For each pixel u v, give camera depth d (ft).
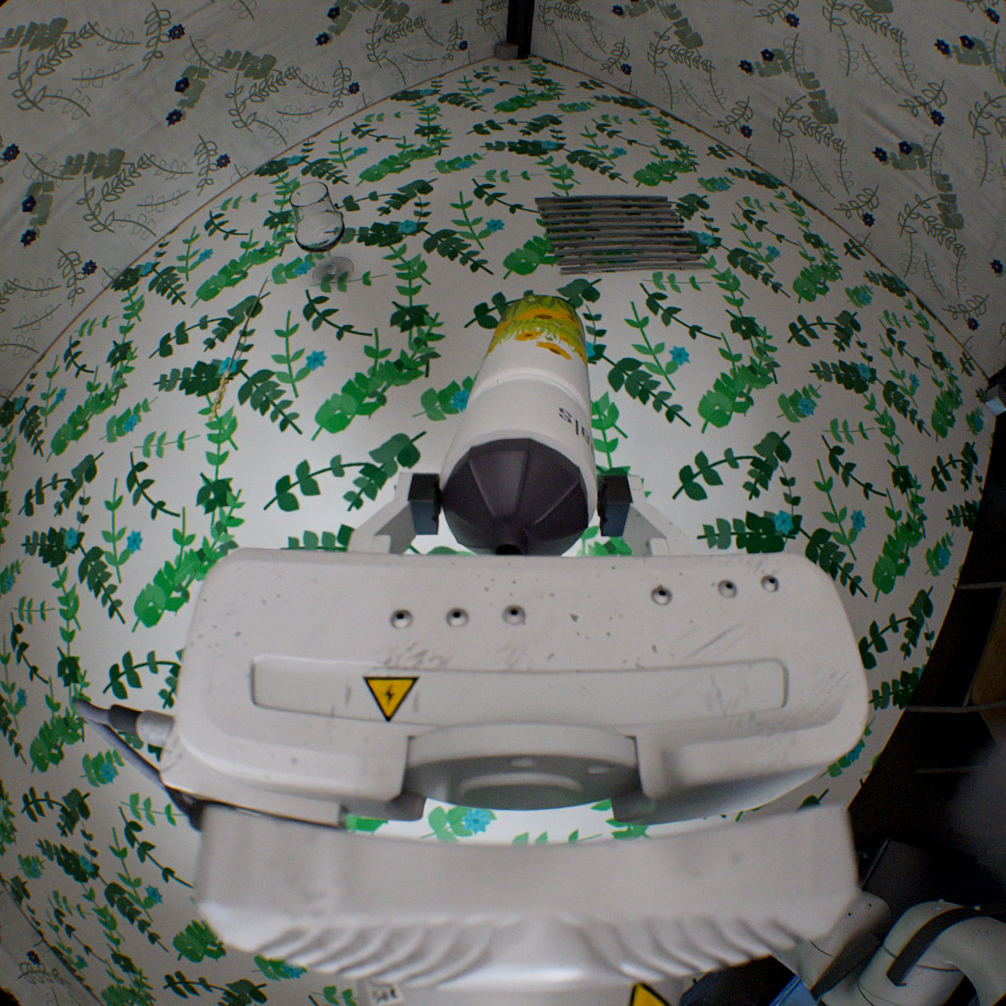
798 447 1.826
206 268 1.985
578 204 2.121
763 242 2.191
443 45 2.360
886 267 2.255
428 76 2.526
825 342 2.011
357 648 0.419
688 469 1.769
